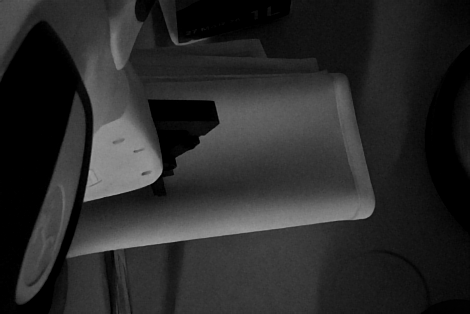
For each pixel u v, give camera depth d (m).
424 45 0.784
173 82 0.664
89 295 0.706
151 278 0.723
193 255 0.728
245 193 0.657
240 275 0.724
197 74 0.693
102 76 0.428
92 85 0.420
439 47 0.783
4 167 0.309
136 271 0.724
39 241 0.335
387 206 0.742
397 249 0.731
